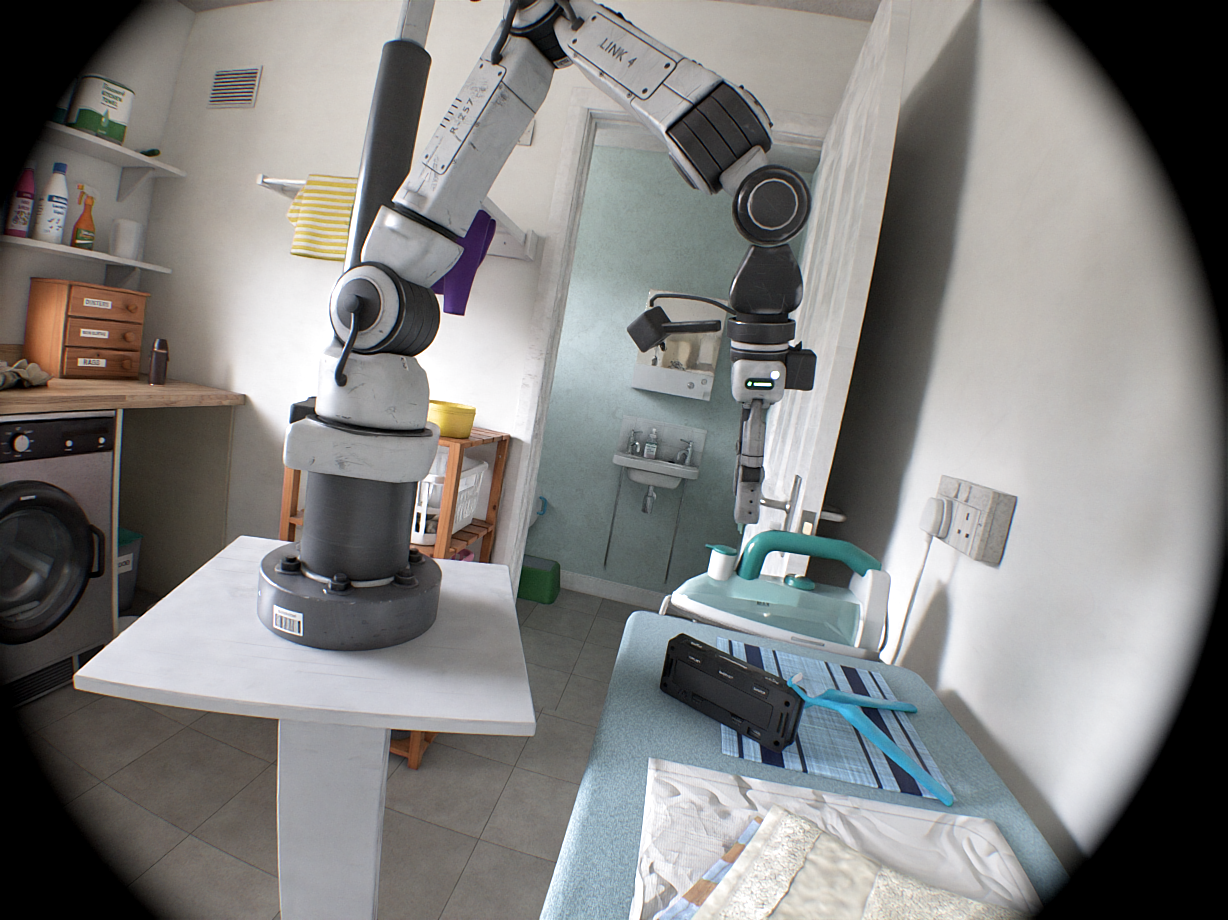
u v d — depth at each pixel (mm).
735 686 478
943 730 527
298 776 502
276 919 965
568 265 1760
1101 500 469
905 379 1047
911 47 1276
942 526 704
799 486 981
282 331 1914
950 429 822
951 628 701
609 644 2523
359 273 462
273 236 1887
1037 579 545
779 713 451
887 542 985
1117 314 480
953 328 868
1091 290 526
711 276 2814
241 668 401
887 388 1140
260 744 1463
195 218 1940
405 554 525
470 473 1608
